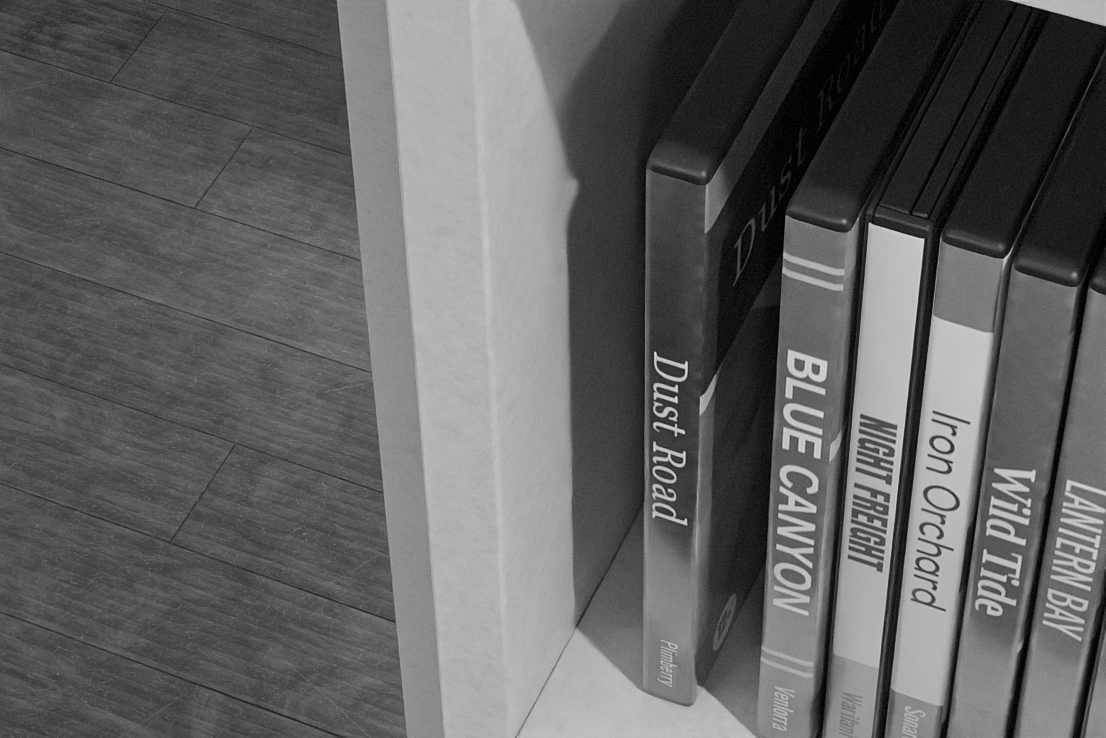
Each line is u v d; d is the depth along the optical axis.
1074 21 0.646
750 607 0.780
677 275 0.642
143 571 2.264
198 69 2.636
